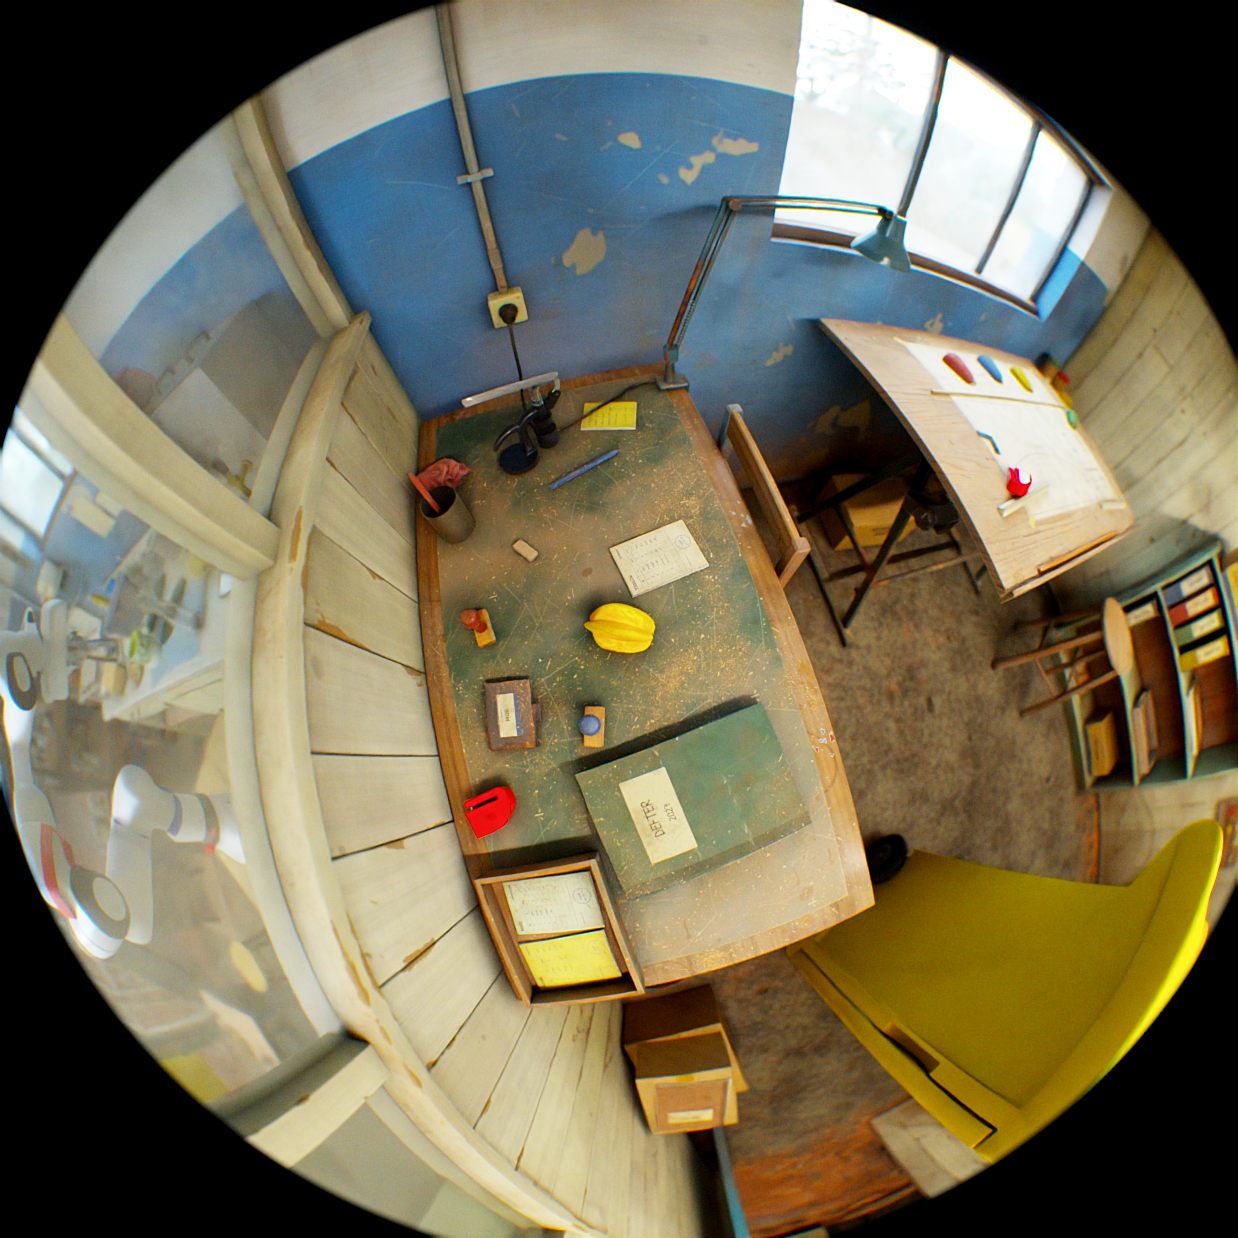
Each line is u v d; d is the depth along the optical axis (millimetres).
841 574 1523
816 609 1478
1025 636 1419
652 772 574
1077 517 590
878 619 1462
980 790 1215
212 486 232
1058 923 312
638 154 369
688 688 641
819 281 705
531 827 574
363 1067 139
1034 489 595
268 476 384
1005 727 1291
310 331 496
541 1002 432
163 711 853
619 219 514
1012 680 1355
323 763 332
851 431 1376
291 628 322
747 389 1082
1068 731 1246
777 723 620
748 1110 751
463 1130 138
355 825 345
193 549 244
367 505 559
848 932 921
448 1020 294
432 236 436
